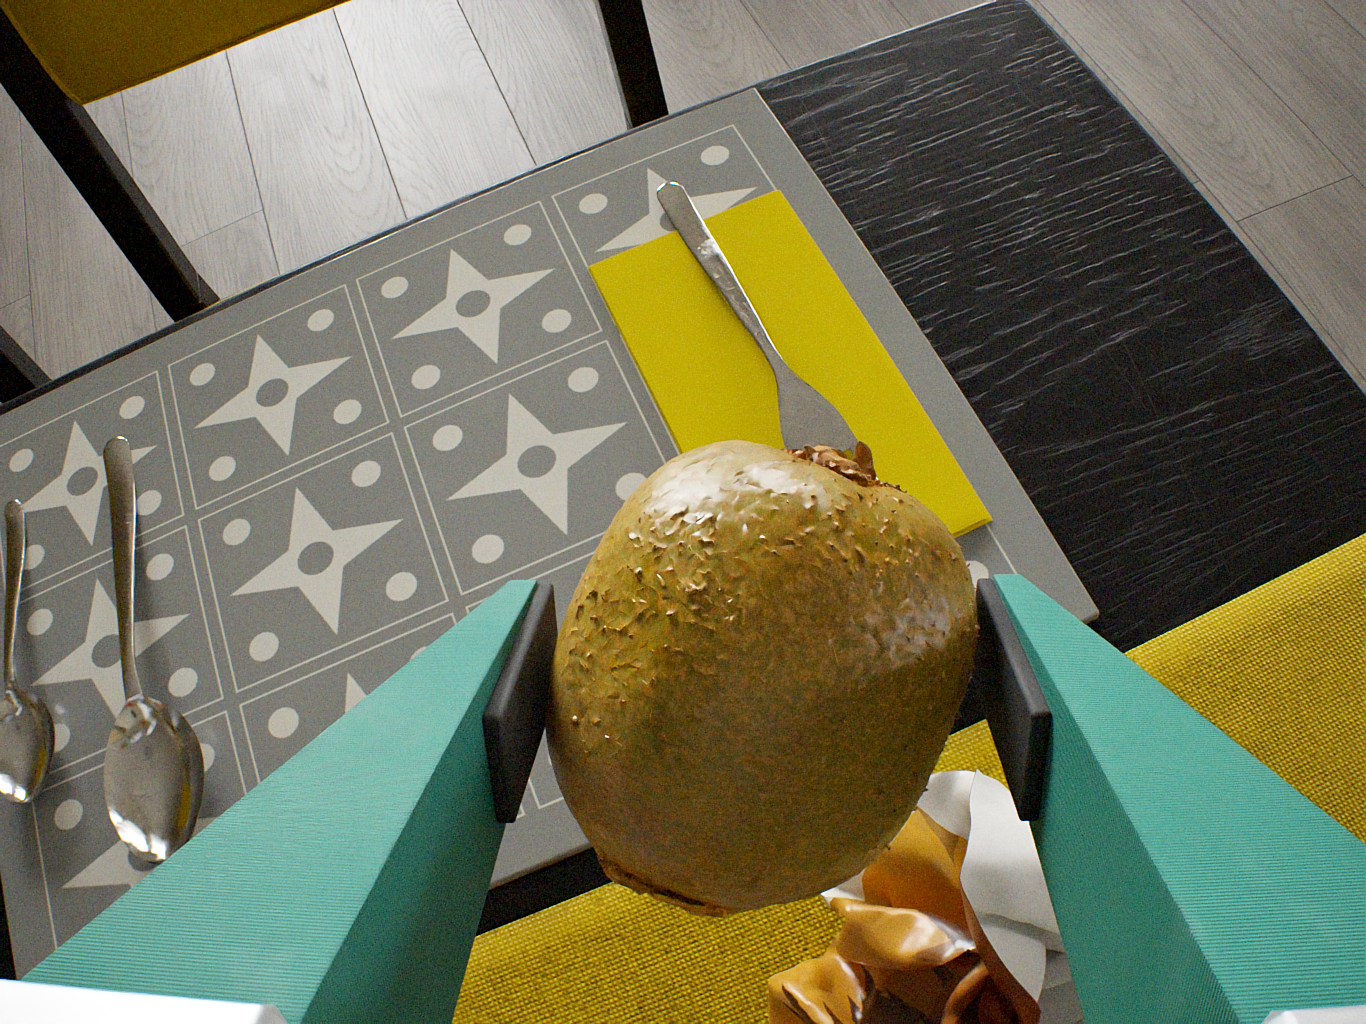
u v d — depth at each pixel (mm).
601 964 326
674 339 412
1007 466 375
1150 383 387
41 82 696
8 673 378
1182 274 405
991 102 454
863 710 114
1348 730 324
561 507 391
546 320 428
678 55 1551
